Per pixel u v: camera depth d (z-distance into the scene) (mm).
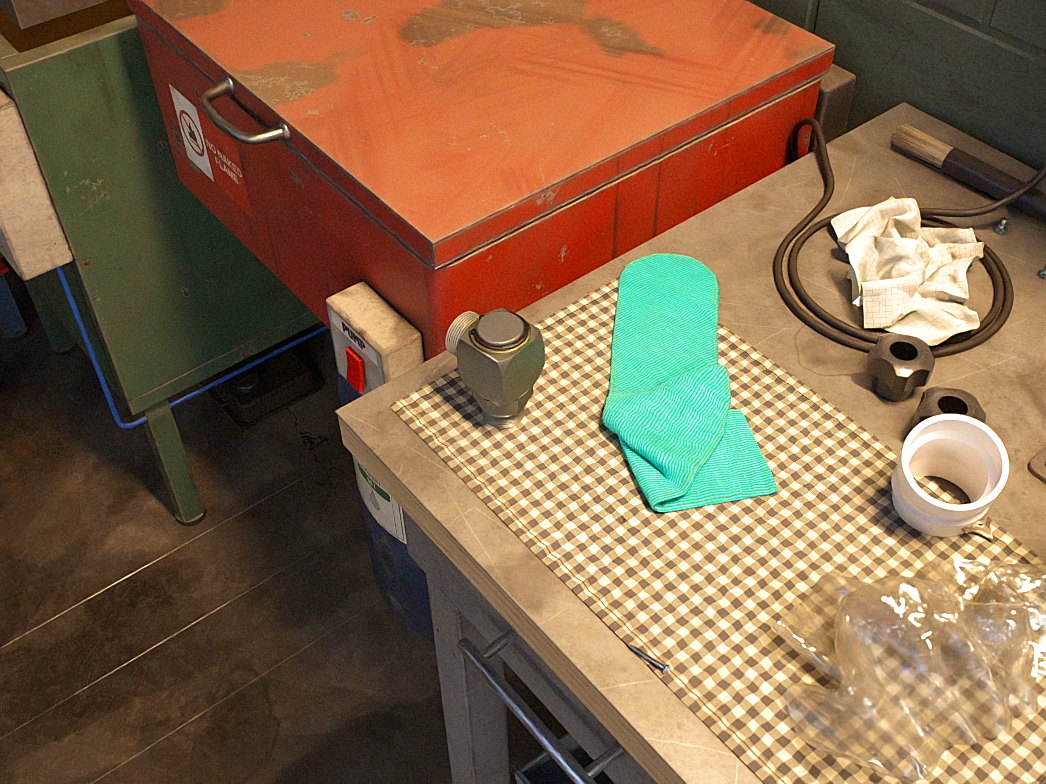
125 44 1402
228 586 1883
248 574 1899
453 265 991
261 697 1741
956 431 807
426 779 1645
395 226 1003
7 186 1408
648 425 875
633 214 1115
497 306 1061
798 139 1227
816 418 896
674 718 722
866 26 1220
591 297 1000
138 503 2008
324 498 2008
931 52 1171
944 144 1115
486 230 993
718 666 746
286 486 2028
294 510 1991
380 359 1054
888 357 886
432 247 963
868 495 842
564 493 849
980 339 947
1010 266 1021
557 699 928
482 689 1154
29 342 2301
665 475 846
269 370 2167
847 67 1266
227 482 2037
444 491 854
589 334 968
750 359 943
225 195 1346
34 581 1897
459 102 1109
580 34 1195
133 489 2030
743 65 1147
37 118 1384
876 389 915
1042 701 724
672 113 1088
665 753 706
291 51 1182
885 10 1192
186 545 1942
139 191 1529
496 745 1253
